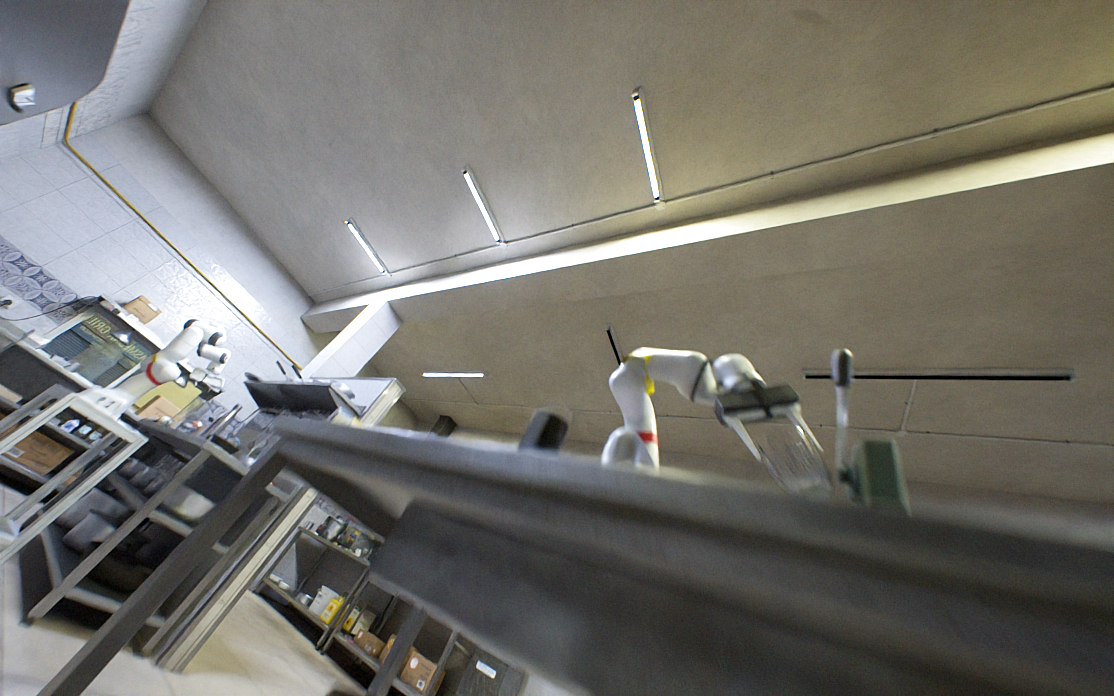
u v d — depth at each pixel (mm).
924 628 259
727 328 2951
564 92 2284
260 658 2624
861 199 1882
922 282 2199
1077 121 1573
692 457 4240
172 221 4235
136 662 1659
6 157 3291
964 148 1760
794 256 2098
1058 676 225
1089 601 225
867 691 392
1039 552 241
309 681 2752
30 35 1420
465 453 540
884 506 291
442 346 4890
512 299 3280
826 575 300
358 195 3616
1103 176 1446
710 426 3823
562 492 444
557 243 3058
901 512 284
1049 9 1421
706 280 2413
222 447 1985
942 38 1569
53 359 3211
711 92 1998
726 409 745
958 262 2065
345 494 1002
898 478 590
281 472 2465
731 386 787
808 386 3013
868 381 2770
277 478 2376
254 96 3302
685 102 2074
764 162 2114
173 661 1763
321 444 801
